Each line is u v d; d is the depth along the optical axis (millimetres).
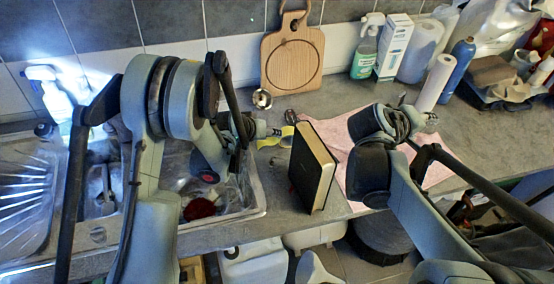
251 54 1308
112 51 1148
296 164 1047
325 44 1368
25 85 1151
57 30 1050
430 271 241
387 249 1754
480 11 1354
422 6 1360
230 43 1249
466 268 229
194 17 1140
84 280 930
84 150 404
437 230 352
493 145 1284
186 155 1396
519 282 216
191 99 412
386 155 525
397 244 1699
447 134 1307
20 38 1037
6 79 1118
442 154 471
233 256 1553
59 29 1049
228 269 1501
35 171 1118
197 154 730
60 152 1162
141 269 425
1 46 1039
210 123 555
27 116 1239
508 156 1255
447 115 1371
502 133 1325
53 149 1176
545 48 1395
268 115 1321
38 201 1053
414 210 416
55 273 403
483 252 1704
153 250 429
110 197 1232
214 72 425
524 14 1299
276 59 1286
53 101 1164
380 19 1279
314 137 955
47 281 906
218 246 994
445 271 224
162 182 1312
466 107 1405
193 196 1253
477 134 1315
